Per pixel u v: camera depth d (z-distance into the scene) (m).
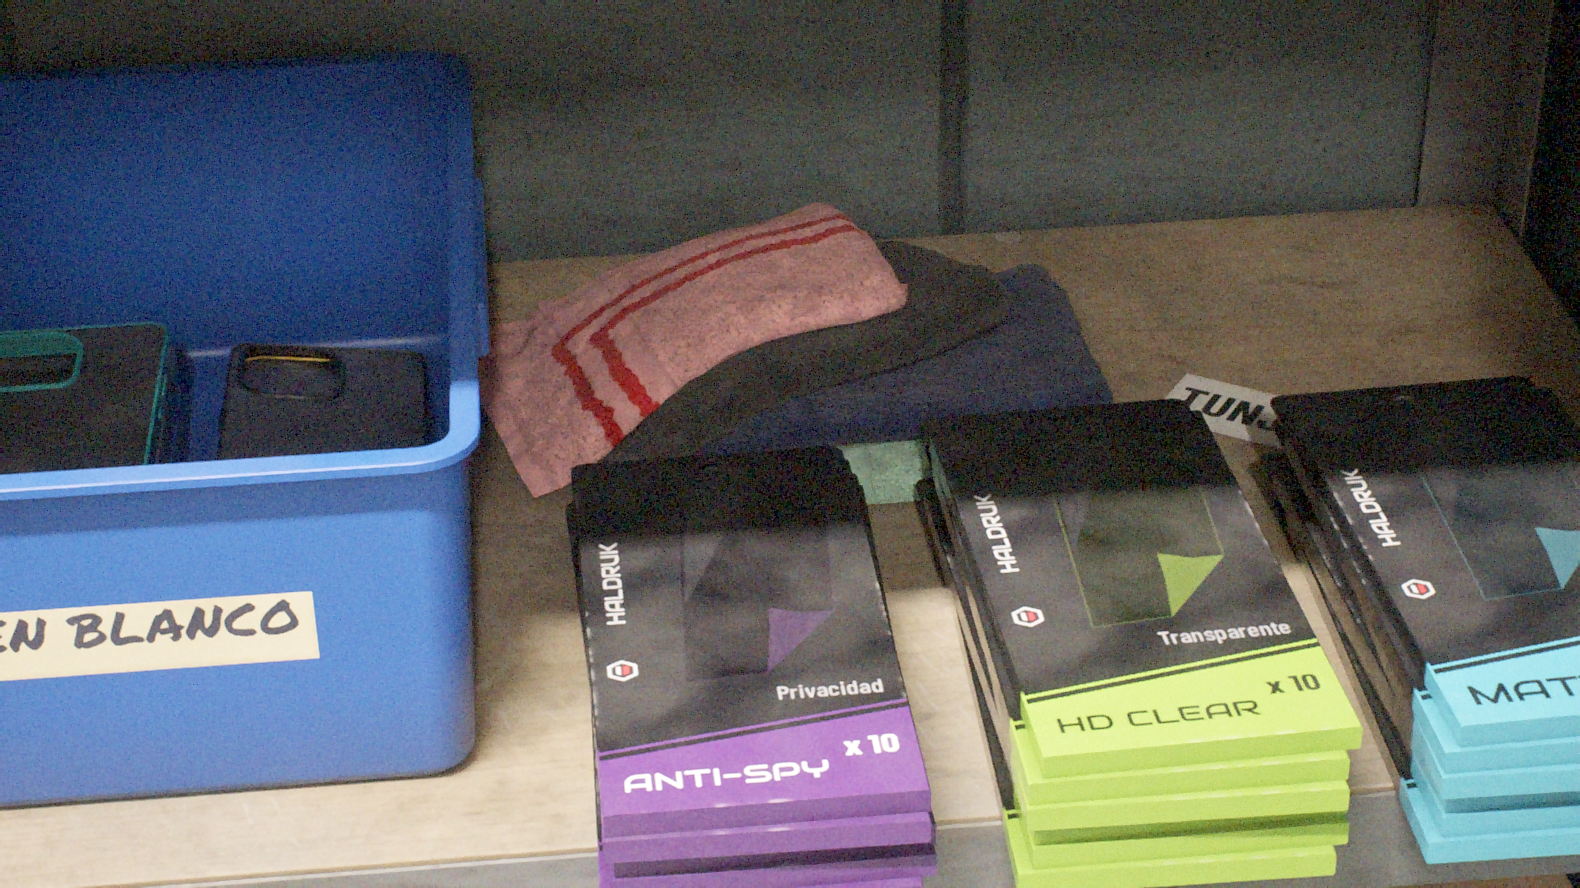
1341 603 1.003
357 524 0.902
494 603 1.049
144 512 0.892
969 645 0.990
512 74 1.240
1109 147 1.288
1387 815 0.957
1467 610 0.948
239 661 0.924
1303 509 1.048
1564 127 1.287
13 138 1.141
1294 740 0.895
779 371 1.102
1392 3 1.266
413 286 1.190
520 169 1.264
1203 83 1.276
